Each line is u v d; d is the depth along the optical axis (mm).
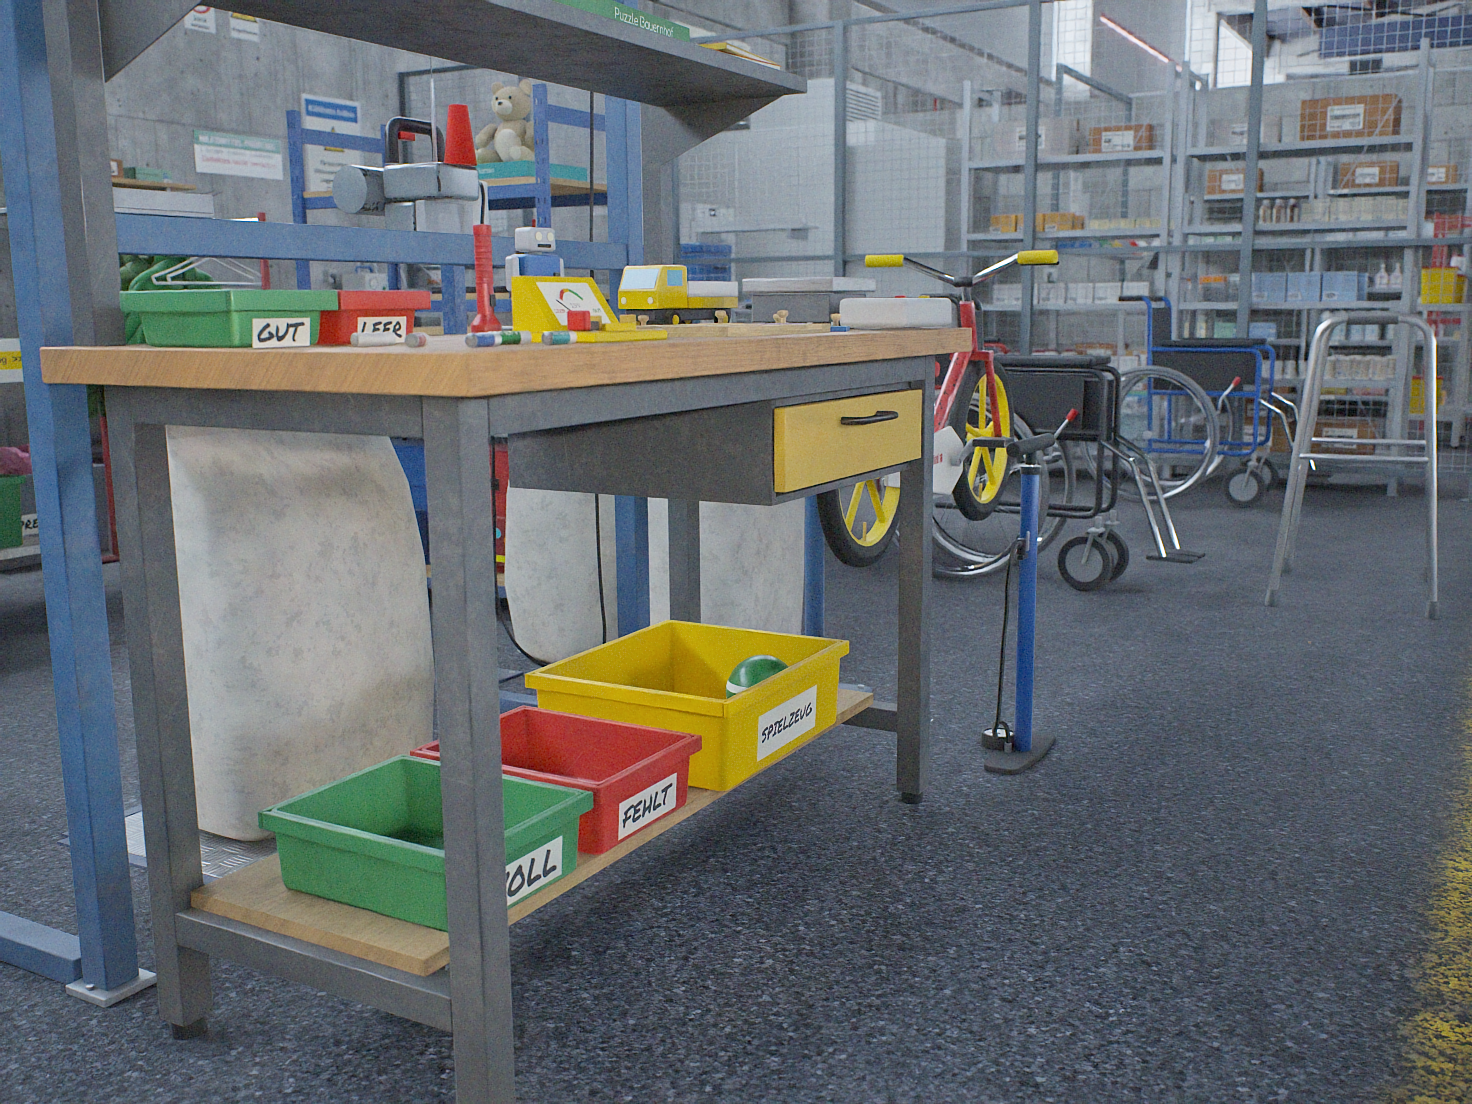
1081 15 20082
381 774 1808
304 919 1585
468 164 2639
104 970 1782
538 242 1901
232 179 7675
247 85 7712
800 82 2325
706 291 2399
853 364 2071
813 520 3040
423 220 2602
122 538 1587
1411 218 6122
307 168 8116
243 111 7703
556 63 2044
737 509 3185
